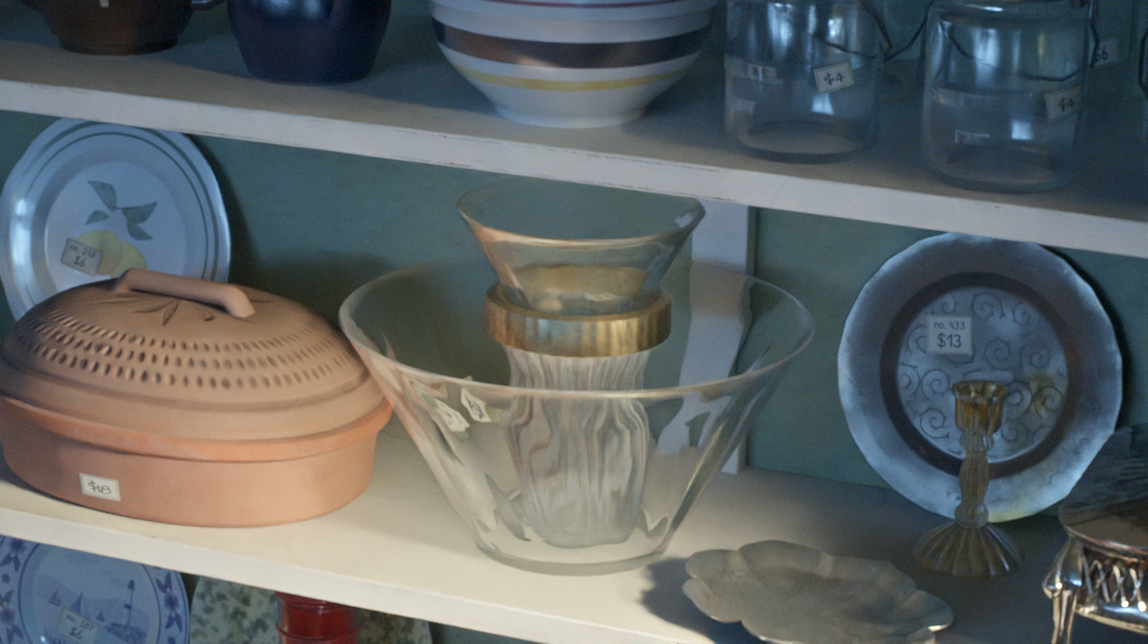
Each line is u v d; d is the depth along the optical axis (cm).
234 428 173.7
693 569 168.7
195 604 208.6
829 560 170.5
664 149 156.7
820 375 186.2
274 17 167.3
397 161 194.2
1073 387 177.9
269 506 176.1
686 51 159.5
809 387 186.8
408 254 195.9
